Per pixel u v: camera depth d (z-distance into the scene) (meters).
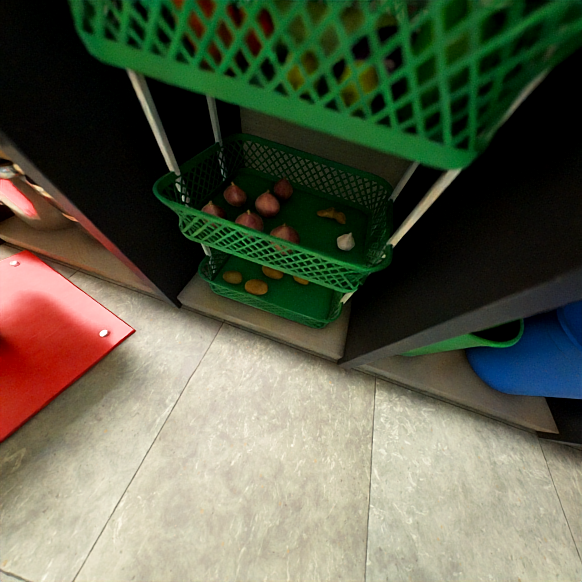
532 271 0.165
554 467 0.544
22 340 0.493
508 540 0.445
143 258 0.420
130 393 0.480
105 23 0.155
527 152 0.209
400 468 0.486
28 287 0.567
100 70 0.255
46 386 0.452
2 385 0.440
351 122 0.158
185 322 0.597
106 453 0.416
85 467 0.401
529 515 0.477
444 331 0.255
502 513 0.470
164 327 0.579
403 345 0.330
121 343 0.537
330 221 0.490
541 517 0.478
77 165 0.265
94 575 0.334
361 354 0.448
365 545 0.405
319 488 0.441
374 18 0.113
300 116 0.166
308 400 0.535
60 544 0.346
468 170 0.297
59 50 0.218
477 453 0.532
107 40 0.162
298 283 0.660
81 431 0.429
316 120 0.165
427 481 0.480
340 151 0.583
